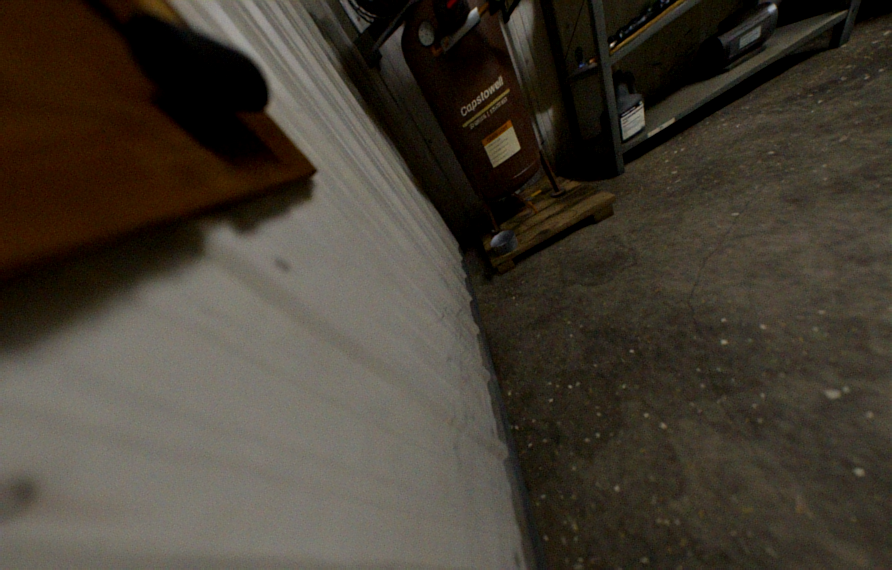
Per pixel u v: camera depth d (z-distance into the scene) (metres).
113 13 0.211
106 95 0.175
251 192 0.251
